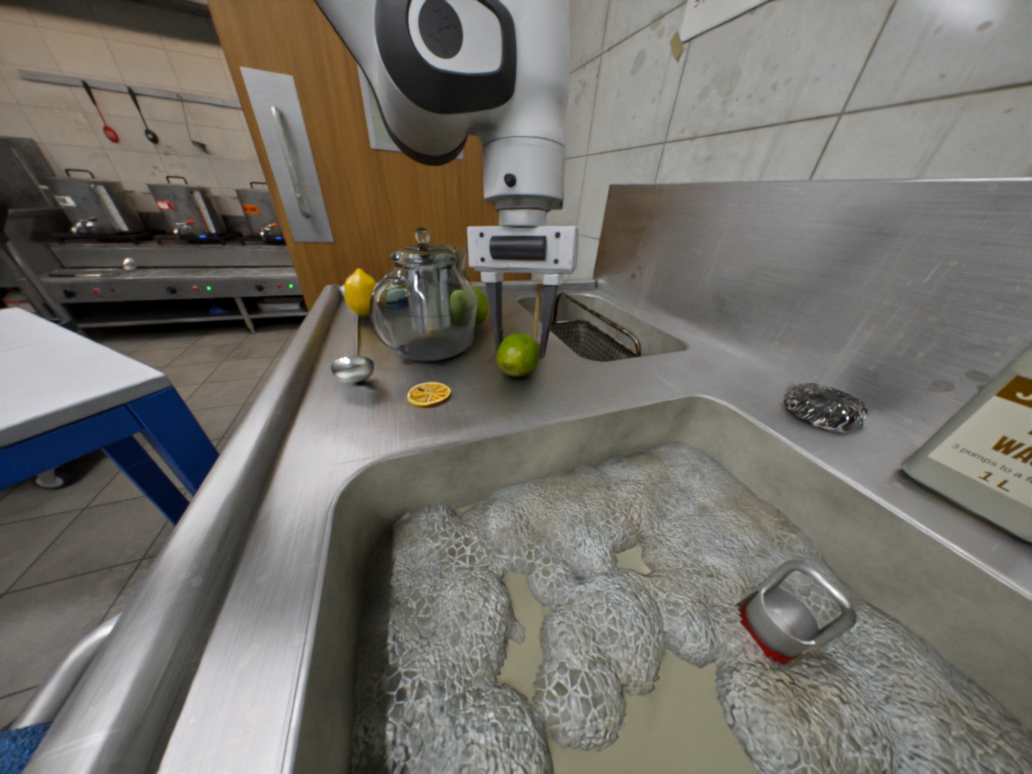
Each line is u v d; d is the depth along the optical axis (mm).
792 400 356
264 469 239
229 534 188
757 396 397
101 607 859
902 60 321
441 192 1036
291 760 125
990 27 274
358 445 277
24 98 1944
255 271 2339
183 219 2197
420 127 275
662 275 626
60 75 1942
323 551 196
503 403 347
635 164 681
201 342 2249
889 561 258
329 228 965
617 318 710
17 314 404
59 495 1141
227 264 2385
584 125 829
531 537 297
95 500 1133
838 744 189
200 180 2401
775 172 439
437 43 221
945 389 311
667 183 585
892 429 350
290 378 326
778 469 330
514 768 170
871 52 340
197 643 153
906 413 338
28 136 2021
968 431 243
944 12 294
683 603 251
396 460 271
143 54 2018
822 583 201
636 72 643
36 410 250
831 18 365
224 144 2349
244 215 2596
